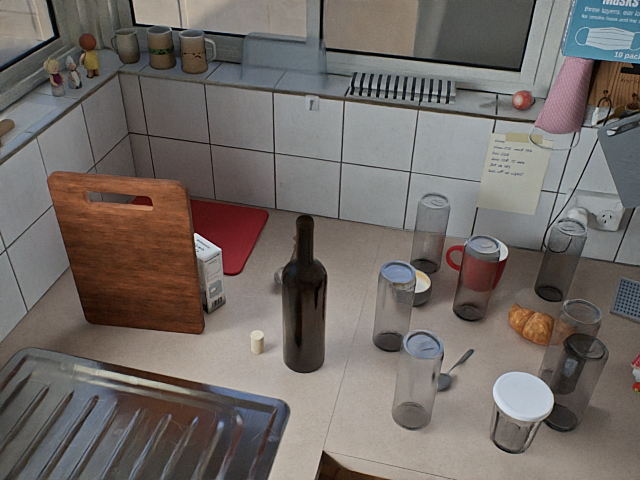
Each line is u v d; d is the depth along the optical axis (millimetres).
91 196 1374
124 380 1095
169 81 1385
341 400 1070
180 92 1395
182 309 1149
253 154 1446
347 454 987
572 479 961
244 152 1448
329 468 1049
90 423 1027
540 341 1161
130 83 1412
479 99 1318
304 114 1355
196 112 1416
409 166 1369
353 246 1415
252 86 1344
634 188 1216
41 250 1229
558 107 1181
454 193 1381
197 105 1404
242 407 1055
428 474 966
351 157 1390
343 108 1327
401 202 1427
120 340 1169
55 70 1249
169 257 1077
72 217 1049
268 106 1364
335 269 1349
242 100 1370
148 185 993
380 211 1455
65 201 1031
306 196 1479
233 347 1162
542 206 1350
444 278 1333
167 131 1464
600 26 1034
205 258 1153
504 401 942
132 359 1133
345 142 1372
